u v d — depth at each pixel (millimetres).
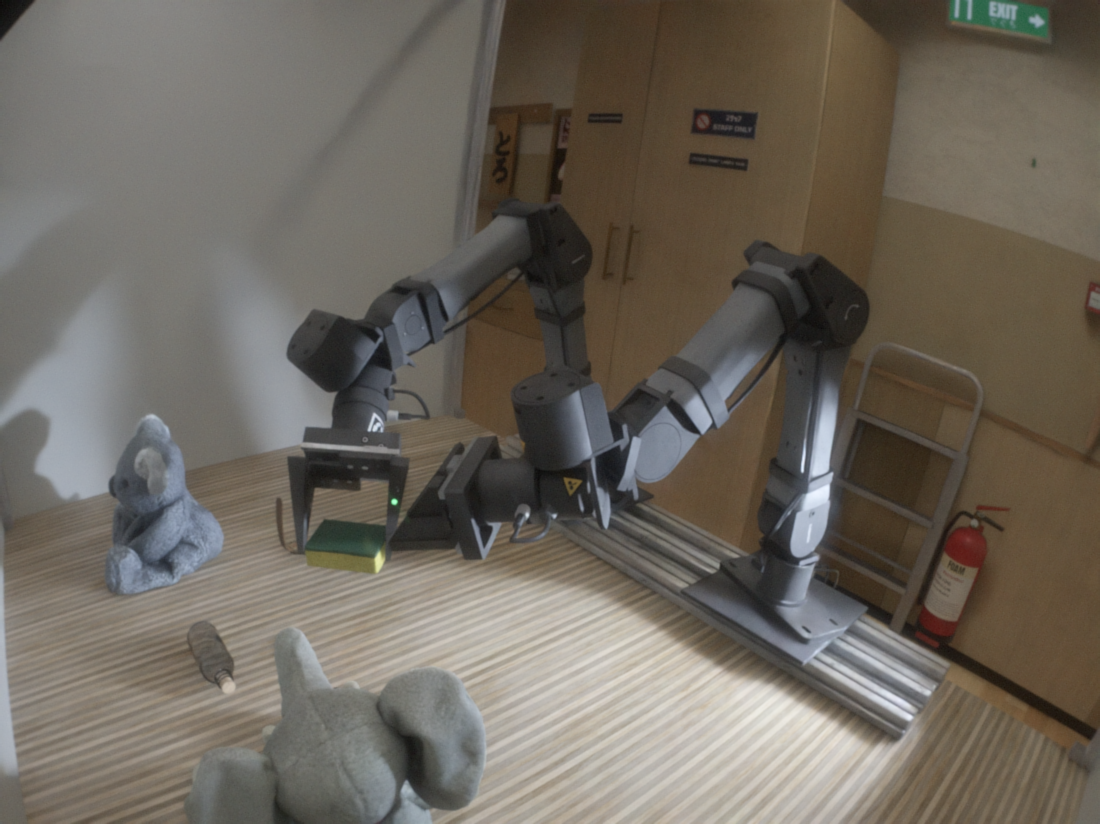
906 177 1866
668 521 1036
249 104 837
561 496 569
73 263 746
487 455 610
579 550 985
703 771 629
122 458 698
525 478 573
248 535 895
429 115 1081
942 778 634
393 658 718
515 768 605
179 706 585
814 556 812
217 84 778
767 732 687
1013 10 1317
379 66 960
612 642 800
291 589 799
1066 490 1745
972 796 609
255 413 1110
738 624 802
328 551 648
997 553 1971
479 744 411
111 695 569
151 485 693
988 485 1947
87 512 875
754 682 762
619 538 967
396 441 648
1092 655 1760
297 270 1052
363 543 661
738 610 827
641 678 747
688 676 760
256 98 840
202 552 778
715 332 601
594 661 764
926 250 1904
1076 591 1777
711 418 609
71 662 592
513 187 3213
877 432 2205
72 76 589
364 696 398
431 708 396
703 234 1905
